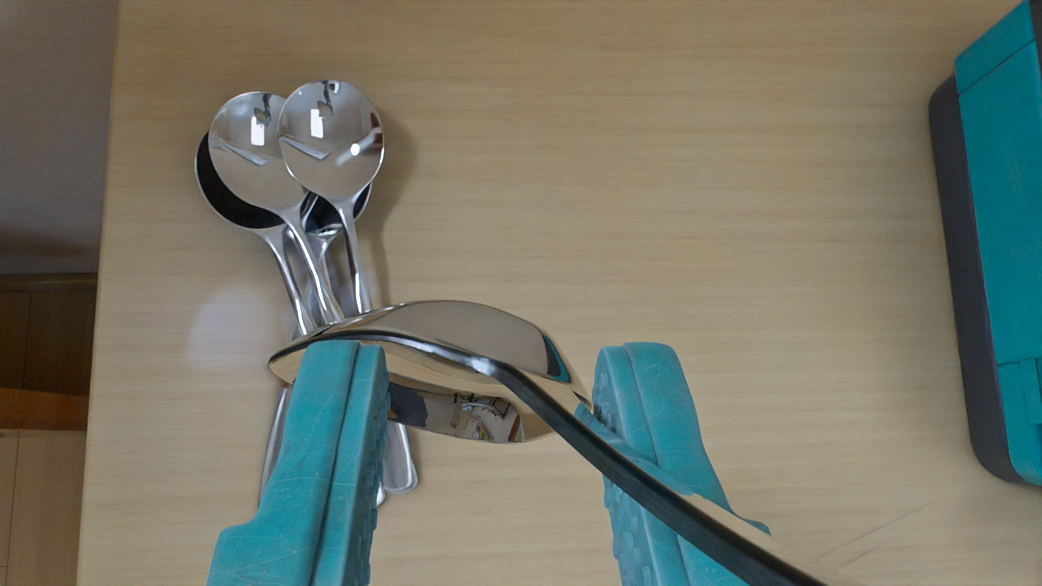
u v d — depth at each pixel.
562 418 0.101
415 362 0.161
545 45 0.384
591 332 0.358
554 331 0.358
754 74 0.384
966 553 0.345
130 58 0.377
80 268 1.118
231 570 0.081
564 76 0.381
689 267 0.365
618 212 0.369
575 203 0.369
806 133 0.379
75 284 1.156
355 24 0.383
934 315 0.364
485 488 0.344
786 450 0.351
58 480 1.156
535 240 0.366
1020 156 0.311
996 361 0.331
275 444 0.338
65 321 1.199
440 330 0.122
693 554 0.084
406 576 0.337
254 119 0.343
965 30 0.391
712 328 0.360
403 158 0.371
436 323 0.123
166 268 0.358
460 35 0.384
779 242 0.369
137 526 0.337
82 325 1.199
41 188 0.780
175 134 0.370
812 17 0.391
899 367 0.359
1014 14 0.312
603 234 0.367
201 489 0.341
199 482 0.341
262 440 0.345
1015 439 0.318
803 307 0.363
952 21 0.392
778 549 0.067
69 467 1.160
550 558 0.340
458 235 0.365
